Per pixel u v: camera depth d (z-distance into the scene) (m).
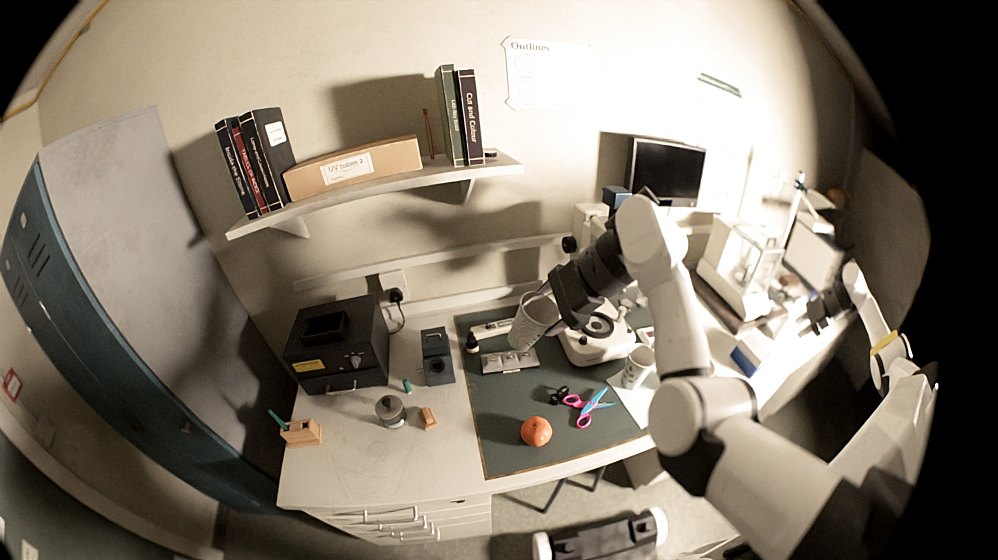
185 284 0.627
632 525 0.912
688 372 0.259
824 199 0.560
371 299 0.824
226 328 0.804
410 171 0.580
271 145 0.492
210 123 0.507
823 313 0.345
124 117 0.297
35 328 0.268
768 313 0.731
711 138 0.639
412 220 0.815
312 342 0.704
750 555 0.214
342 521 0.722
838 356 1.135
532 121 0.650
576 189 0.790
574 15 0.432
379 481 0.613
